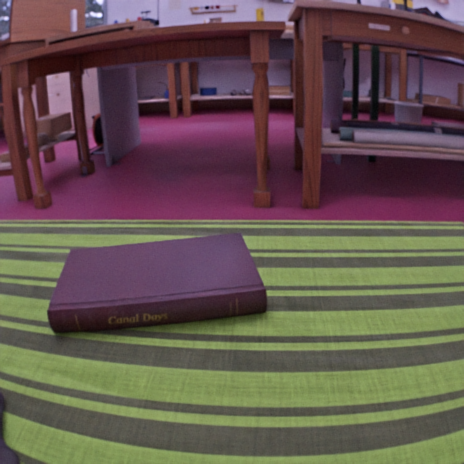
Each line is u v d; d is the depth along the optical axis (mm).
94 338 278
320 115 1469
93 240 432
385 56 4088
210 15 4132
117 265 332
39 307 312
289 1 3627
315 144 1520
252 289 296
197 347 271
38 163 1677
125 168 2316
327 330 282
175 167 2281
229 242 366
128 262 336
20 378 231
